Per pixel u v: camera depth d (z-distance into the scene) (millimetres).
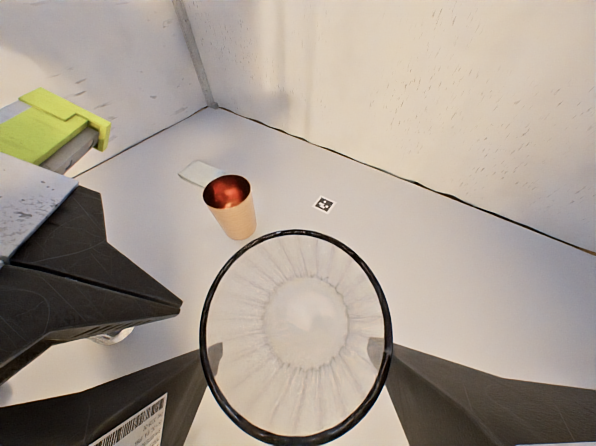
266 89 580
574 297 340
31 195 79
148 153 597
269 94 586
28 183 81
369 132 486
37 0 386
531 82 299
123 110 566
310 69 471
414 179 505
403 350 69
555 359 292
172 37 584
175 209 471
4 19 367
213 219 452
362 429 255
